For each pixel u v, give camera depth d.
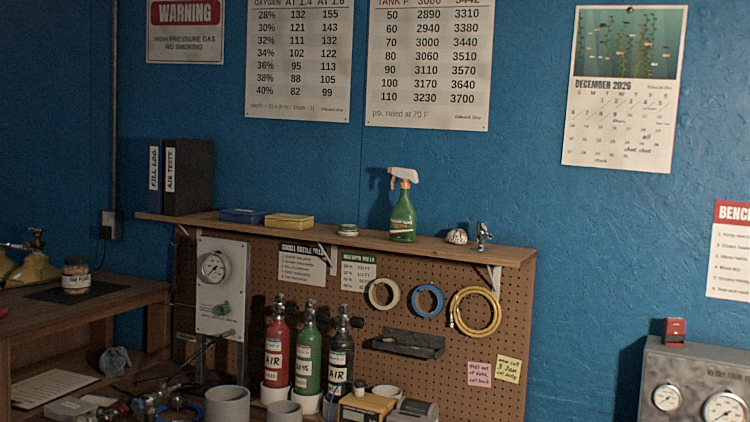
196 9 2.585
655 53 1.964
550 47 2.082
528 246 2.157
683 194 1.967
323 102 2.403
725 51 1.895
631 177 2.019
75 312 2.287
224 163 2.594
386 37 2.289
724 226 1.929
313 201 2.453
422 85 2.252
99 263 2.887
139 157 2.756
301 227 2.266
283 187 2.499
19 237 3.065
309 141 2.441
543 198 2.127
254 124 2.527
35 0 2.913
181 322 2.702
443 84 2.223
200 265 2.424
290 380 2.520
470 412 2.250
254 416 2.269
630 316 2.051
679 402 1.821
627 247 2.039
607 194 2.050
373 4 2.298
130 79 2.742
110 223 2.788
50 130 2.939
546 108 2.101
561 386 2.151
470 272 2.212
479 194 2.207
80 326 2.830
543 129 2.110
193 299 2.669
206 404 2.063
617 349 2.074
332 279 2.416
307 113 2.432
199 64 2.603
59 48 2.881
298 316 2.484
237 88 2.544
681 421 1.842
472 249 2.073
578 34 2.044
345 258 2.388
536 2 2.088
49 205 2.976
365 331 2.386
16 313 2.235
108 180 2.831
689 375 1.824
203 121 2.617
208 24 2.569
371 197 2.361
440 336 2.268
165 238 2.736
